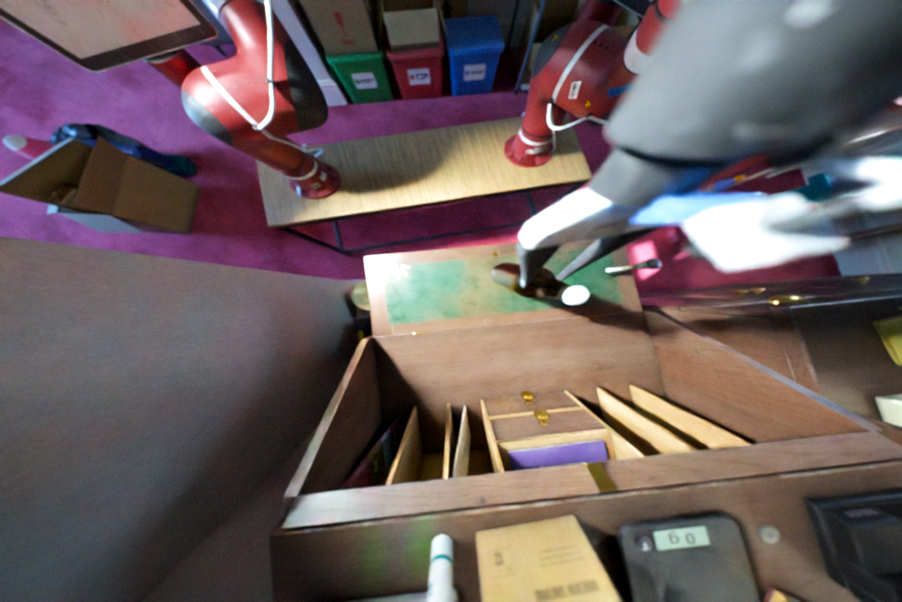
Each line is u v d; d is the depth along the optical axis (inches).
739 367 14.00
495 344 19.98
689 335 16.72
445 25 45.47
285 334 24.10
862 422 10.06
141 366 12.96
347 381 14.75
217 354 17.09
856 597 7.57
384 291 20.52
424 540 8.36
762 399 13.16
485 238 51.24
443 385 19.51
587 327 20.23
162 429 13.40
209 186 52.34
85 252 11.63
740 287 40.44
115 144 41.06
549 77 16.68
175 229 48.07
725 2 2.04
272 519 15.43
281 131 17.16
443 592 6.75
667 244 51.38
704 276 50.50
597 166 53.69
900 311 15.88
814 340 15.59
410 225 51.50
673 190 3.81
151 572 12.06
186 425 14.55
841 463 8.71
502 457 13.49
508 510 8.51
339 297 36.86
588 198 4.79
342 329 36.12
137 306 13.21
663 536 7.79
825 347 15.53
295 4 38.49
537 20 40.87
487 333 20.10
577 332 20.17
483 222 51.72
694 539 7.79
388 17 39.11
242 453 17.70
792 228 2.73
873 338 15.63
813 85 2.09
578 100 16.74
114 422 11.65
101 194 37.26
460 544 8.35
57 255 10.78
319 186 27.21
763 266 50.89
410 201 28.39
